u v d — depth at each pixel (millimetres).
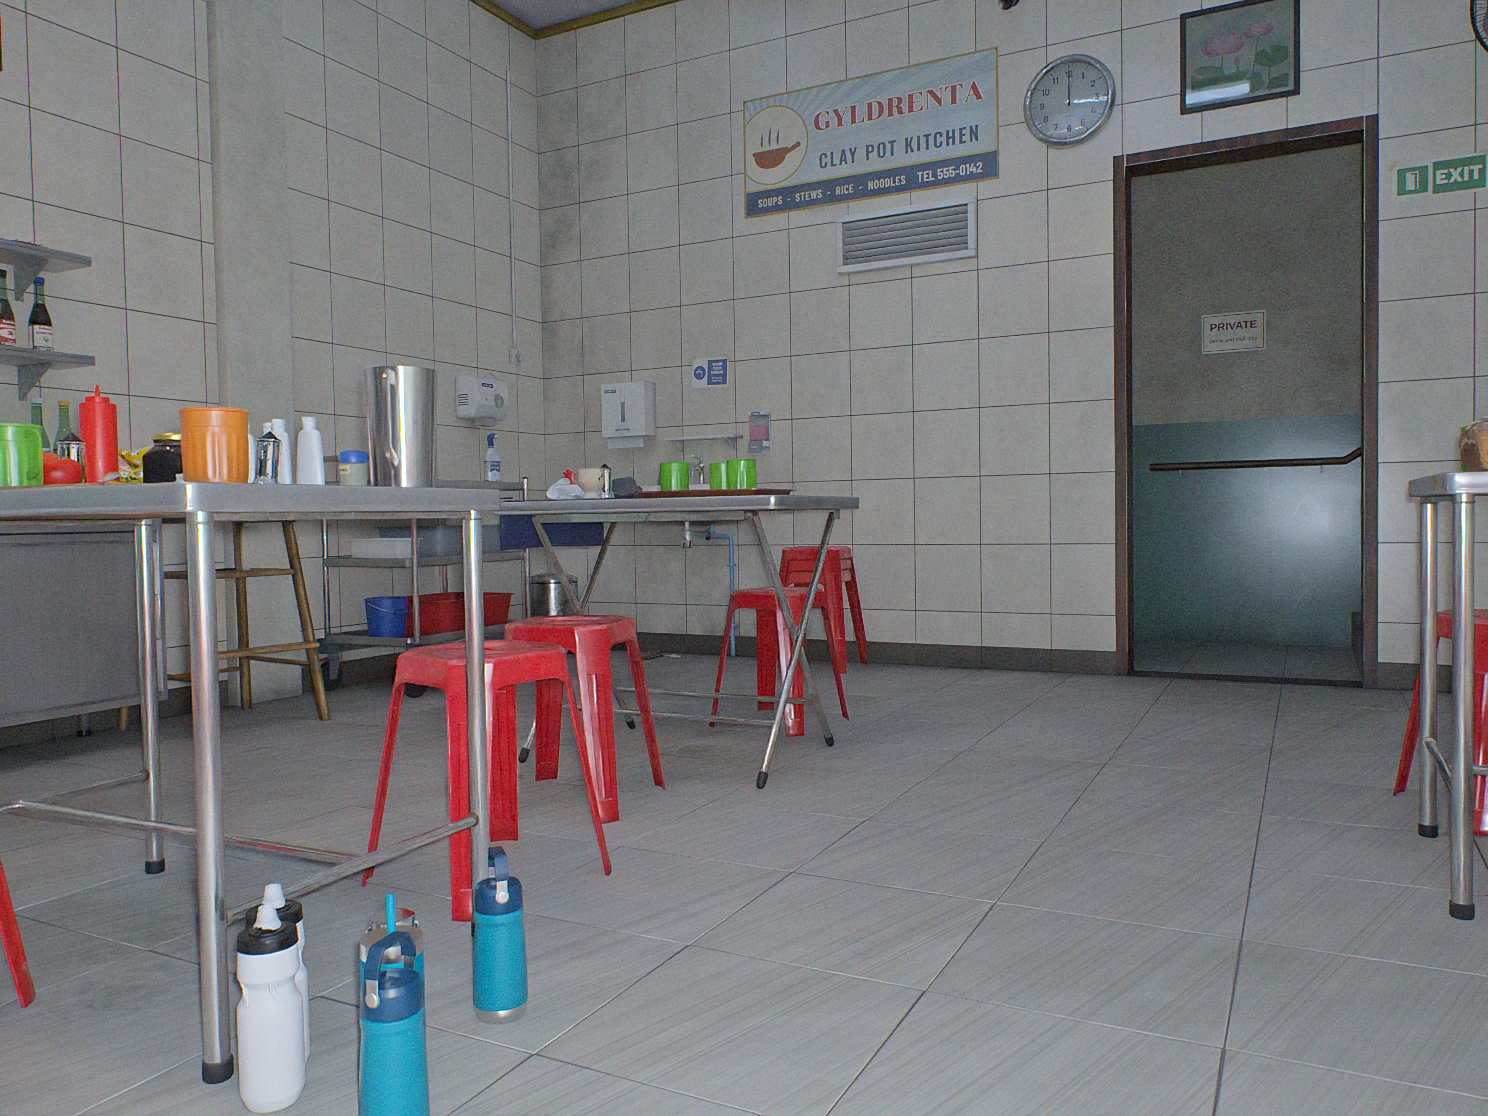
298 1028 1304
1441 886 1986
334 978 1668
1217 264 5611
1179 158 4417
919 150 4902
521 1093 1323
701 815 2543
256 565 4241
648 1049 1427
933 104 4864
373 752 3305
